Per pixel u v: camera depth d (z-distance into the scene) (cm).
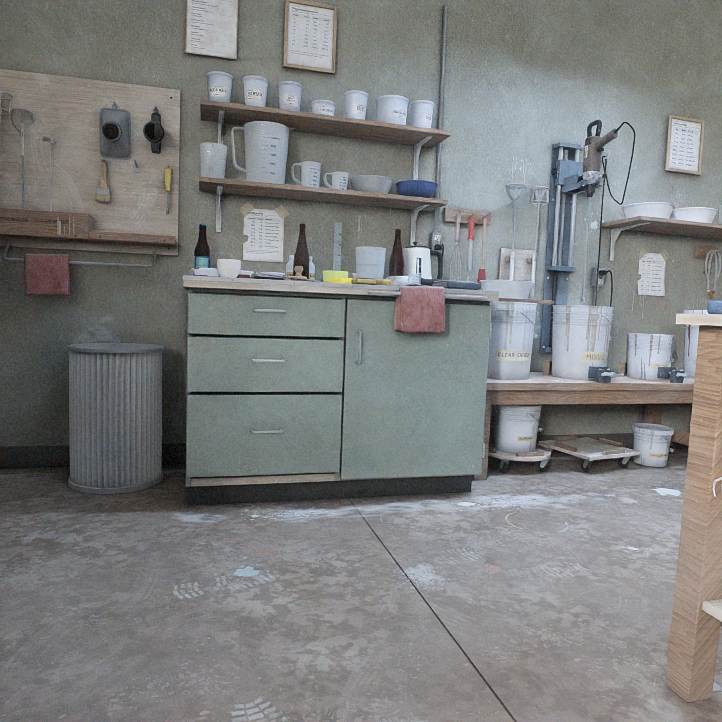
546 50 305.0
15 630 130.6
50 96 244.7
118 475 230.3
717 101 336.9
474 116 297.8
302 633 135.3
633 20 317.2
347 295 222.0
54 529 190.0
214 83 248.5
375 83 282.8
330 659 125.5
